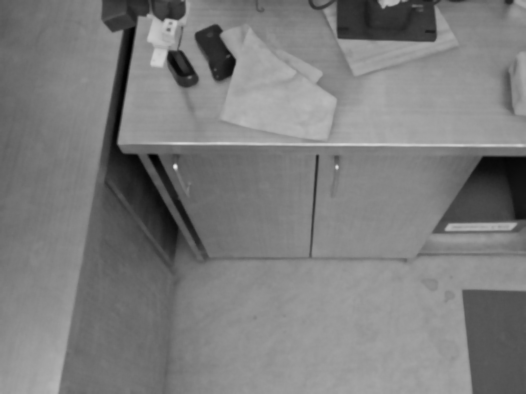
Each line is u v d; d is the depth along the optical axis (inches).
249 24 44.00
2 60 41.98
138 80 41.45
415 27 43.27
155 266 57.53
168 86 41.28
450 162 44.25
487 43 43.69
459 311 70.15
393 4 40.67
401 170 45.56
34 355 32.80
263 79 41.15
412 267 72.51
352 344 68.10
